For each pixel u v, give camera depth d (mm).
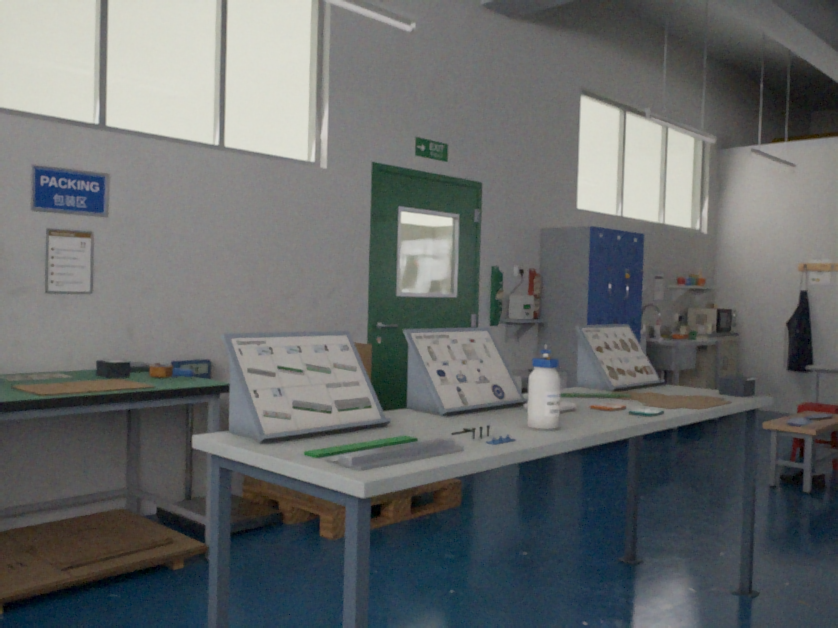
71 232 3979
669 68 8519
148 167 4266
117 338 4179
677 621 3109
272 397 2153
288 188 4942
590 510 4686
